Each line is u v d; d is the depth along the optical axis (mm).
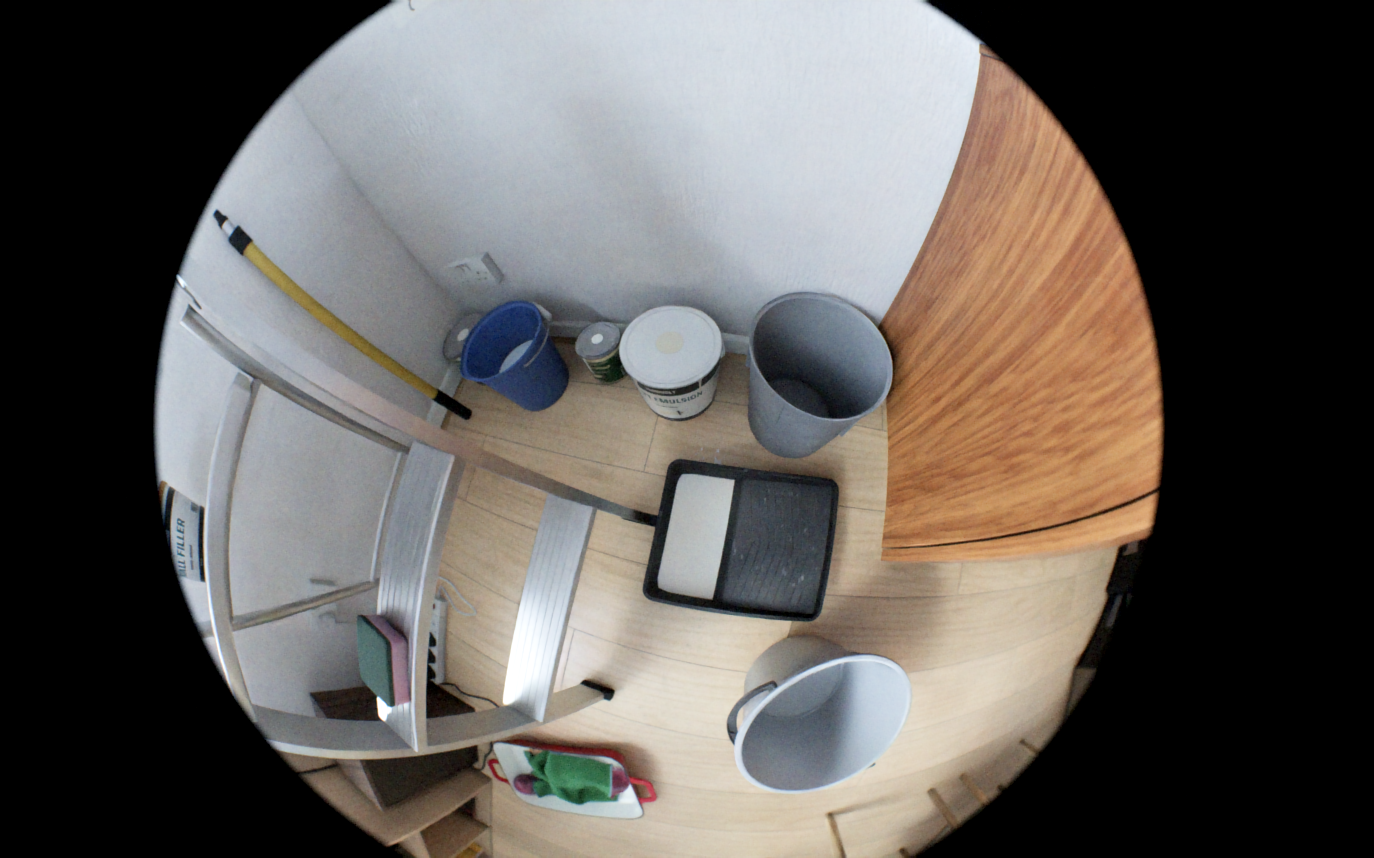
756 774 237
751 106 224
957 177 162
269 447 277
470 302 769
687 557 593
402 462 689
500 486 723
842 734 293
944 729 264
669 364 553
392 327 586
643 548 621
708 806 329
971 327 212
